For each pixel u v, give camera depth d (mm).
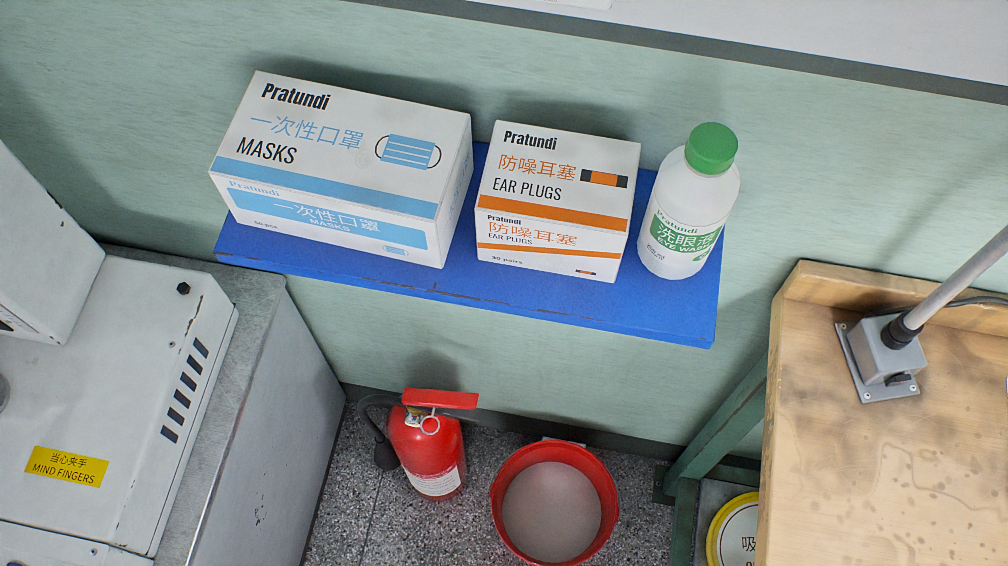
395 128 686
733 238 856
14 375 962
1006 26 545
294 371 1299
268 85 704
